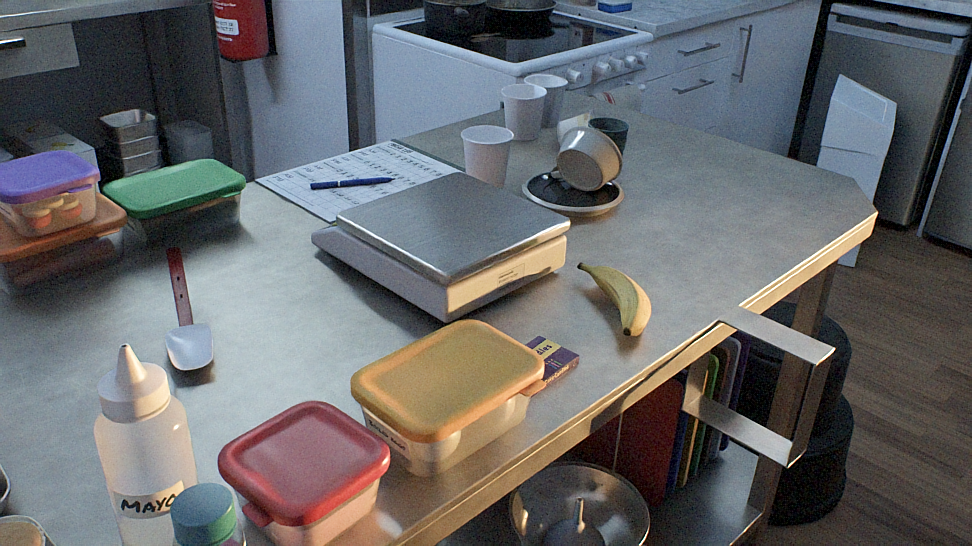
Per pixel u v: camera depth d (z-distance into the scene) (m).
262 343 0.976
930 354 2.603
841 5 3.201
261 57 2.701
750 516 1.642
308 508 0.663
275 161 3.029
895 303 2.870
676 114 2.782
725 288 1.122
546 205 1.292
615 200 1.311
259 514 0.668
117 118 2.942
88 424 0.843
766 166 1.514
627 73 2.471
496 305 1.066
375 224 1.075
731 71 2.939
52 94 3.114
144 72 3.330
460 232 1.062
